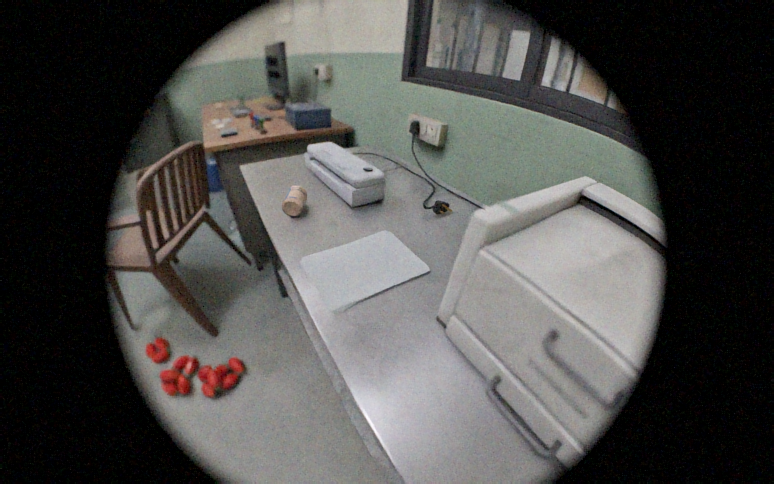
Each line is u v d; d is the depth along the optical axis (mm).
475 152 721
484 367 315
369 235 580
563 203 349
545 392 244
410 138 938
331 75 1269
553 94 492
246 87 2019
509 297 253
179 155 780
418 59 805
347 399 770
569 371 185
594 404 195
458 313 335
